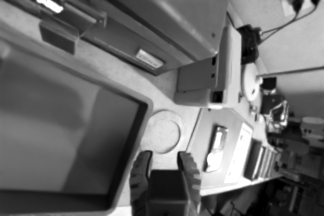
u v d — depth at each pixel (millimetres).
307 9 290
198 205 79
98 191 174
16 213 97
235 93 160
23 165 122
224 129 343
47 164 136
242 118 431
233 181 450
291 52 443
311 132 1225
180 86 233
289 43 412
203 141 306
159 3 70
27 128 123
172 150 249
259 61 514
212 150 319
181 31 88
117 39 125
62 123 143
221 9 103
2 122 110
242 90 414
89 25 85
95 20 89
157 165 237
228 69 147
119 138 189
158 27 91
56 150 141
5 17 104
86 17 86
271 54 500
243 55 329
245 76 392
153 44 117
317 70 274
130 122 197
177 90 249
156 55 138
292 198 3661
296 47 413
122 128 190
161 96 229
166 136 243
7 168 113
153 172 69
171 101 243
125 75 189
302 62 463
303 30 346
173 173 69
